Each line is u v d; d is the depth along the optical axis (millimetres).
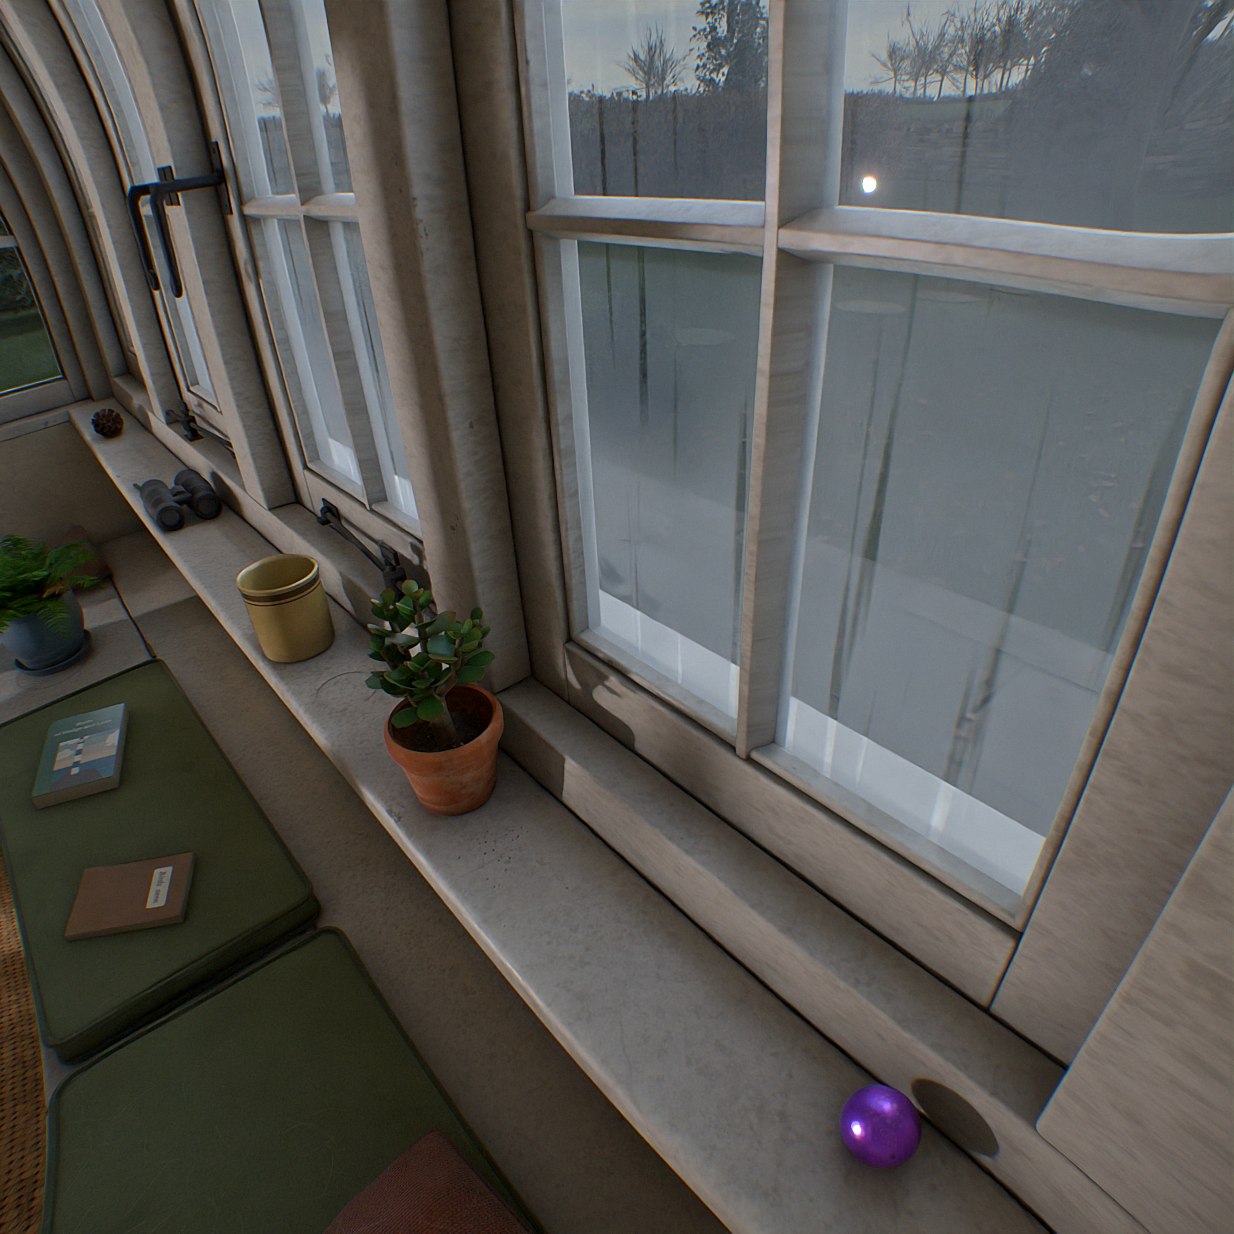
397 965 920
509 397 550
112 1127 714
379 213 502
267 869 987
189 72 801
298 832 1108
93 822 1062
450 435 549
